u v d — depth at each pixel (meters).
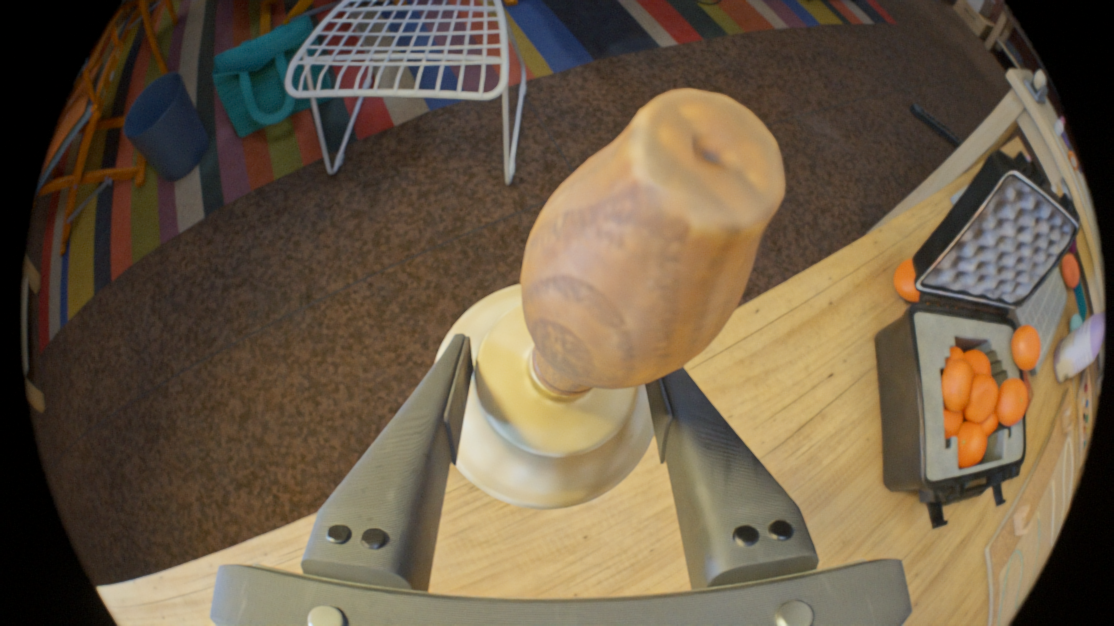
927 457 0.376
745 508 0.085
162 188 1.238
